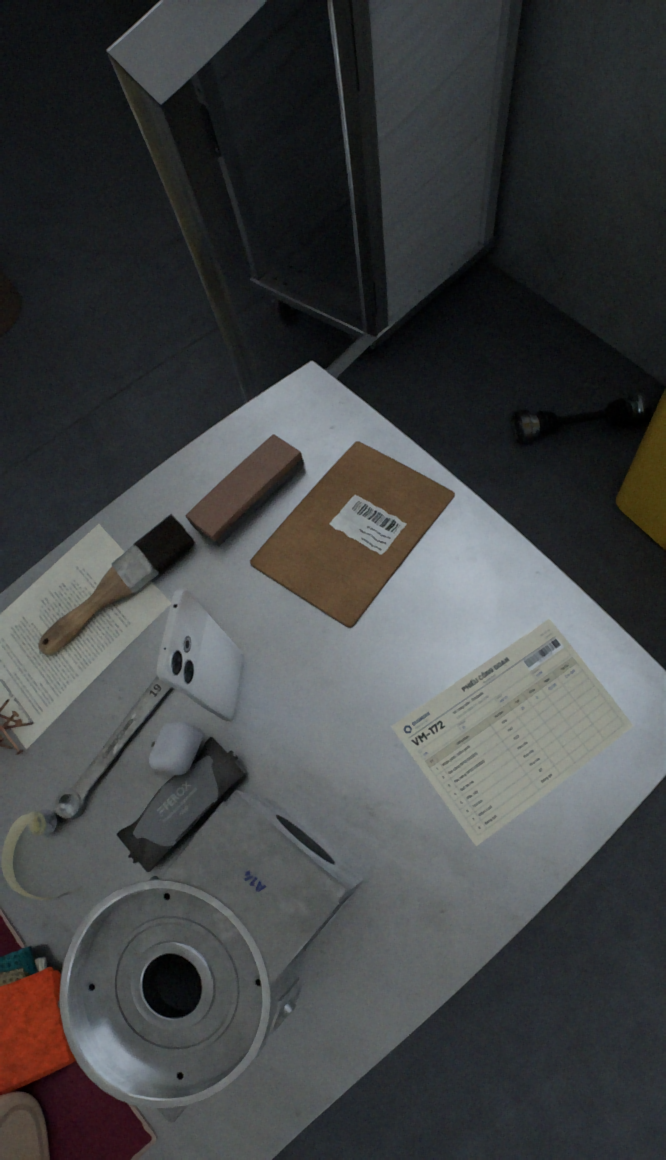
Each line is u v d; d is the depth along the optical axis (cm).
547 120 135.0
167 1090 35.7
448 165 130.0
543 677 57.2
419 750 54.9
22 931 48.8
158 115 69.7
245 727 55.2
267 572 59.4
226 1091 45.7
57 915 49.4
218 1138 44.5
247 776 53.9
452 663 57.5
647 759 55.3
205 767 52.3
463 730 55.5
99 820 52.1
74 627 56.2
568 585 60.2
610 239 144.0
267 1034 36.9
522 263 172.5
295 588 58.9
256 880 39.2
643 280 145.7
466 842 52.7
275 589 59.3
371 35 95.2
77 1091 45.1
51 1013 45.1
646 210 131.7
